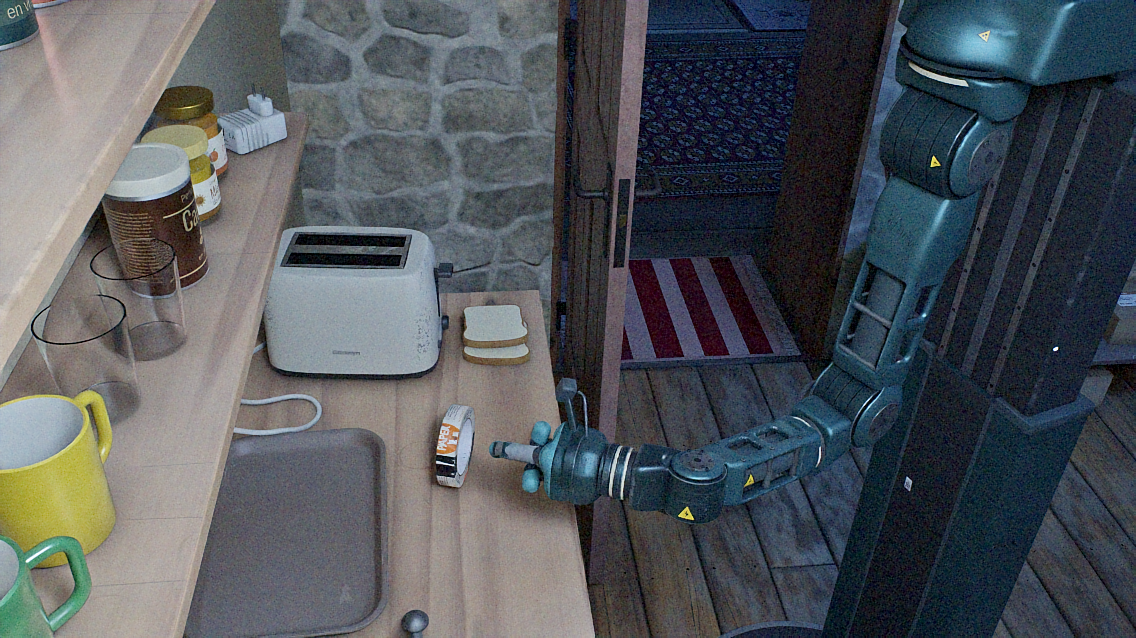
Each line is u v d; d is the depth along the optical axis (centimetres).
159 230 93.4
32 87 62.6
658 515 251.5
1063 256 111.8
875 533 155.1
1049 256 113.6
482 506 134.1
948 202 103.8
